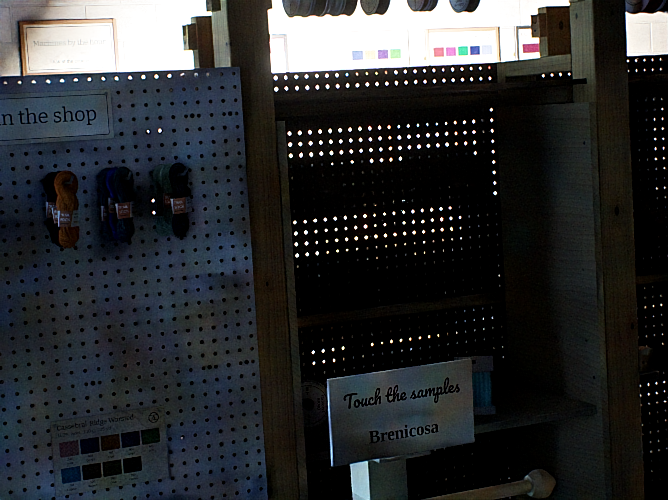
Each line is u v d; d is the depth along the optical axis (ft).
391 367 10.827
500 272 11.184
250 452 8.908
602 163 9.917
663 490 12.001
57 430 8.372
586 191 9.966
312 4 8.919
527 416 9.867
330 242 10.542
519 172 10.764
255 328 8.868
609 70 9.891
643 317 11.799
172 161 8.569
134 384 8.558
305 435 9.683
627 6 10.196
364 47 27.784
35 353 8.292
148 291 8.557
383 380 3.085
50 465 8.373
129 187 8.000
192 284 8.673
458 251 11.010
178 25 26.195
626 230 10.040
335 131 10.501
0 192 8.146
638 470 10.219
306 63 27.325
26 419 8.295
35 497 8.347
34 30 25.047
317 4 8.946
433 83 10.822
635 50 30.551
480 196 11.062
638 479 10.224
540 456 10.876
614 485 10.138
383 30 27.978
